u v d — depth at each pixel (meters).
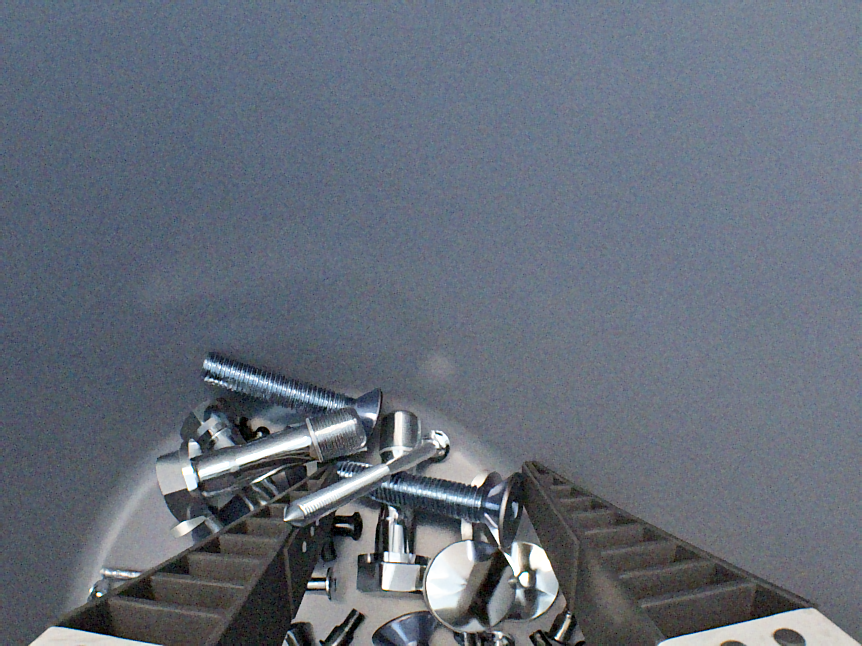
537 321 0.138
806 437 0.080
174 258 0.144
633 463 0.133
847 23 0.050
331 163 0.125
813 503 0.079
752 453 0.094
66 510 0.161
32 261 0.120
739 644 0.055
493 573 0.147
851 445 0.071
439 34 0.092
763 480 0.092
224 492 0.151
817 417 0.077
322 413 0.164
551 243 0.118
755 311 0.085
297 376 0.197
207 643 0.063
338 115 0.113
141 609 0.072
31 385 0.138
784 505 0.086
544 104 0.094
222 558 0.094
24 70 0.088
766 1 0.056
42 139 0.101
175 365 0.174
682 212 0.089
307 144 0.121
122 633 0.073
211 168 0.125
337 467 0.173
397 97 0.107
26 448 0.142
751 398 0.092
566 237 0.114
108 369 0.158
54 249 0.122
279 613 0.095
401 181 0.125
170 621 0.072
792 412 0.083
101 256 0.133
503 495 0.140
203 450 0.175
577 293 0.122
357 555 0.161
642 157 0.089
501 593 0.144
